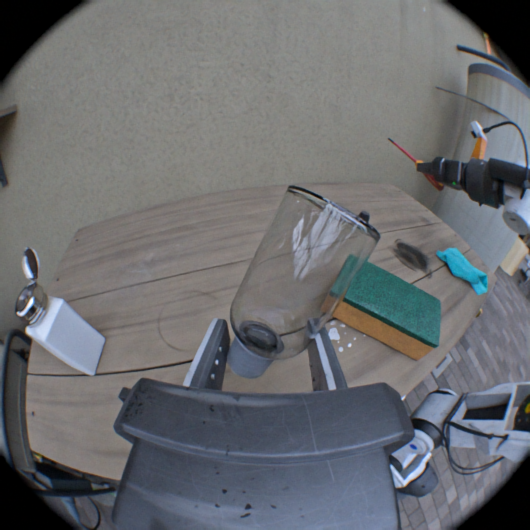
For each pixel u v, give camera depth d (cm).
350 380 18.3
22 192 21.4
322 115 41.5
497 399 14.5
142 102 26.6
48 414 9.3
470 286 28.0
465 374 81.2
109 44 11.4
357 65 30.6
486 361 82.1
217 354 9.5
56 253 38.7
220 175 46.3
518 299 123.1
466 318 22.6
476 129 15.0
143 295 25.1
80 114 20.6
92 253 31.1
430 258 33.6
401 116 44.7
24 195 22.3
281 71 30.6
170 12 11.3
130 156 34.0
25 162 17.5
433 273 30.4
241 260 31.0
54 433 7.8
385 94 38.1
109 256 30.5
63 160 25.2
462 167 21.4
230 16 16.6
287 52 26.8
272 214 40.8
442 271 30.9
